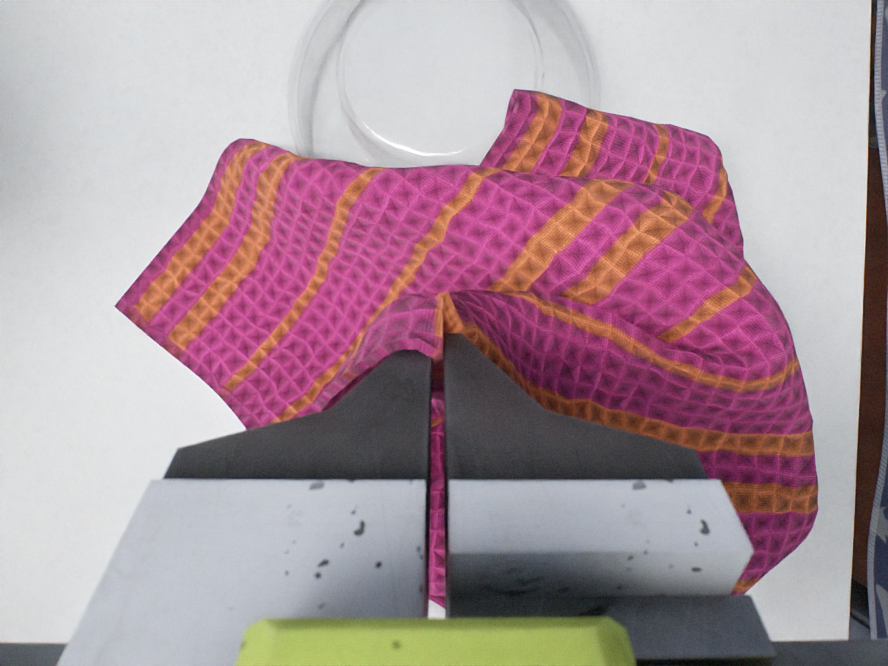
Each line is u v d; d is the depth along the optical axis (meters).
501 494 0.077
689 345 0.178
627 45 0.234
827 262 0.229
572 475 0.083
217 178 0.229
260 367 0.232
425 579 0.082
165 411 0.238
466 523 0.074
